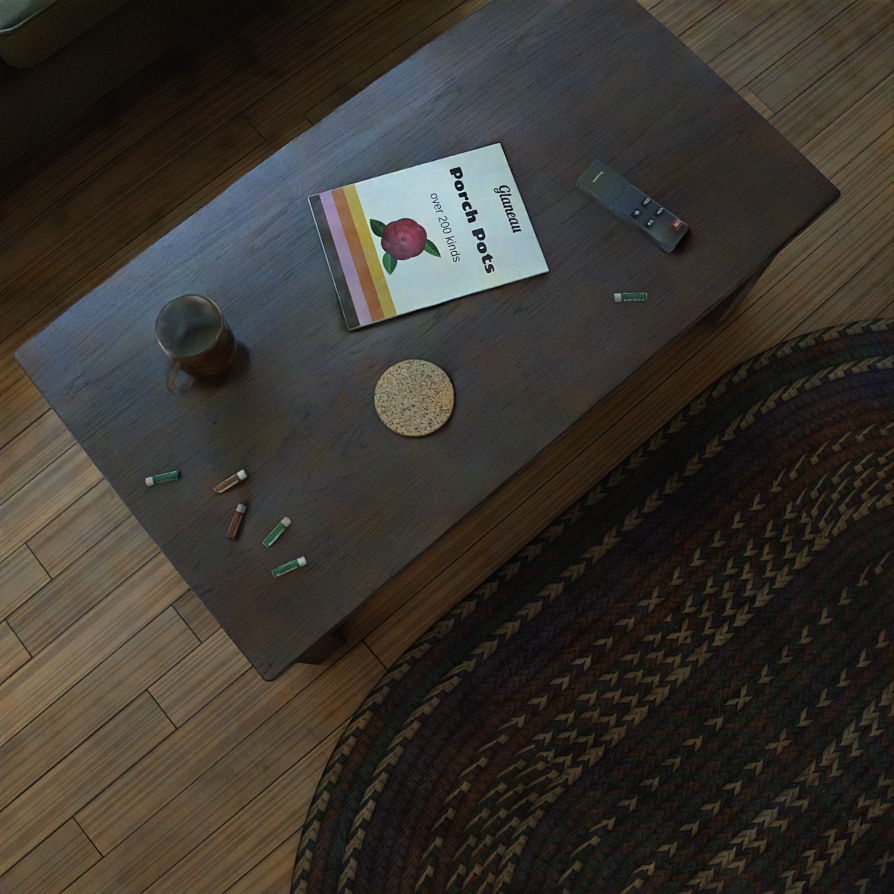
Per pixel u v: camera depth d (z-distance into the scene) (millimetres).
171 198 1737
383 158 1282
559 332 1227
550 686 1535
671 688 1537
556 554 1587
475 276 1238
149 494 1172
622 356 1220
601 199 1253
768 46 1832
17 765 1500
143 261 1244
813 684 1539
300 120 1777
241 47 1816
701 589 1574
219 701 1531
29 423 1635
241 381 1207
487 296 1237
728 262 1253
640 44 1331
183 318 1181
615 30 1336
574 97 1308
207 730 1520
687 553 1588
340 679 1541
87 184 1744
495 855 1473
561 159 1285
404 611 1569
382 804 1490
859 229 1739
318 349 1218
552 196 1272
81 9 1396
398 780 1499
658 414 1651
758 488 1616
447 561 1588
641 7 1346
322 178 1274
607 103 1307
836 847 1478
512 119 1299
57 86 1529
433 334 1224
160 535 1160
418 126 1294
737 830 1484
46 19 1364
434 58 1321
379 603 1571
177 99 1787
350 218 1255
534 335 1225
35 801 1487
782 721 1525
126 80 1798
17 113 1512
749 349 1681
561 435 1199
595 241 1257
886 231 1740
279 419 1196
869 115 1799
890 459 1630
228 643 1552
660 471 1621
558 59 1323
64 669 1538
